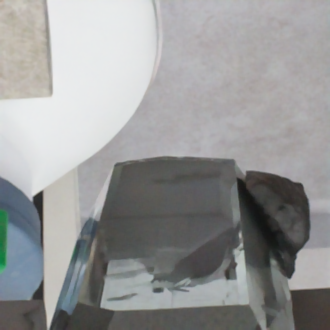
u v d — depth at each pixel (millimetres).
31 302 106
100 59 927
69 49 892
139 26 961
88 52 911
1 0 482
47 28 502
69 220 1295
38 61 517
